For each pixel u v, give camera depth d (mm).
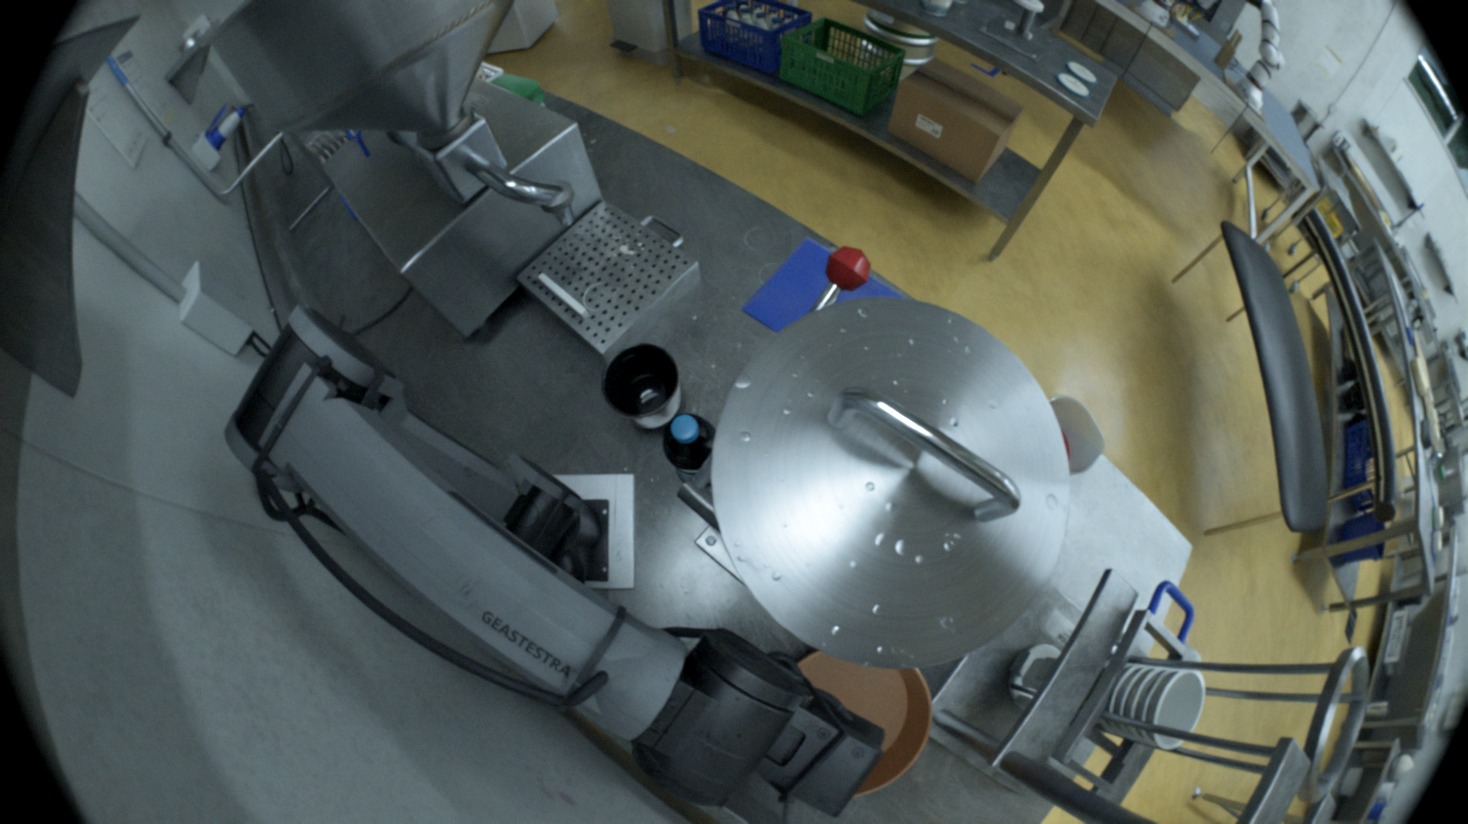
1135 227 1804
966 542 195
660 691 177
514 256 617
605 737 504
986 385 221
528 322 669
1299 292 1752
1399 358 1373
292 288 625
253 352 447
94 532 83
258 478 149
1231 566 1254
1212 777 934
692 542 567
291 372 165
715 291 678
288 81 186
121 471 130
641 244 647
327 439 164
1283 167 2092
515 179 433
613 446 606
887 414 176
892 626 187
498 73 843
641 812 394
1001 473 168
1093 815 178
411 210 504
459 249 527
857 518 200
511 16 2036
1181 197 1922
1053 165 1174
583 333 604
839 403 192
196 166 450
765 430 216
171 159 363
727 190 744
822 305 352
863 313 236
